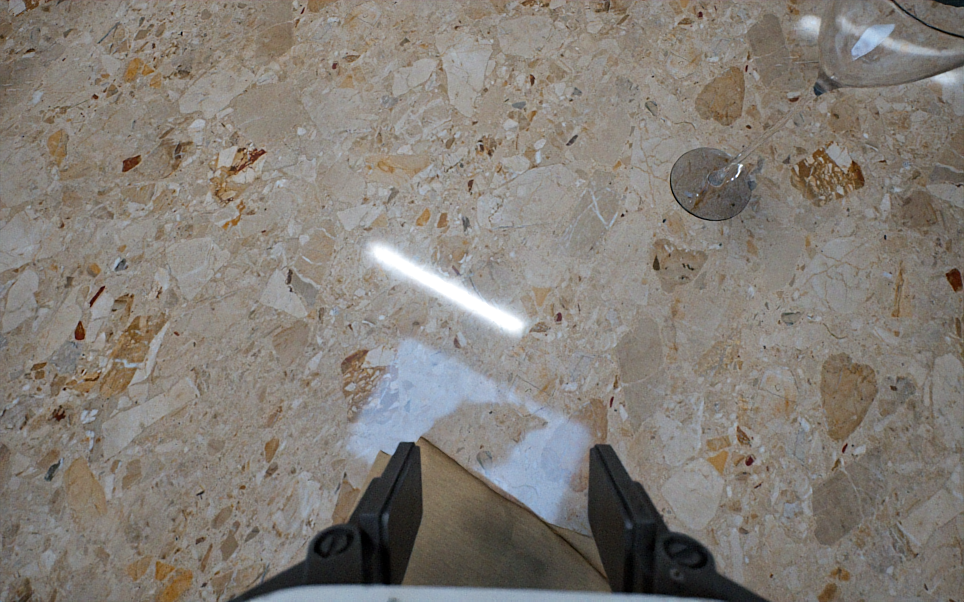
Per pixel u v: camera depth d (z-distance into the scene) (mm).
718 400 275
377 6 355
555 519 260
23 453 275
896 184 308
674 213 306
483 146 322
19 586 257
